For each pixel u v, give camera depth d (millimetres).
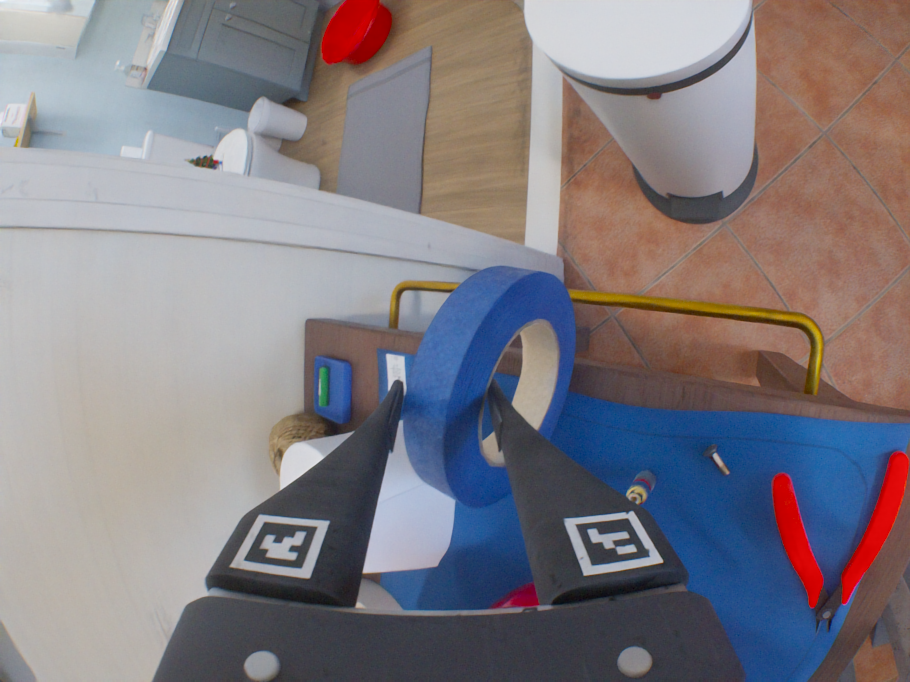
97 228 266
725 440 198
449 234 661
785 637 158
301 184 1659
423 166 1337
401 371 355
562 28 396
